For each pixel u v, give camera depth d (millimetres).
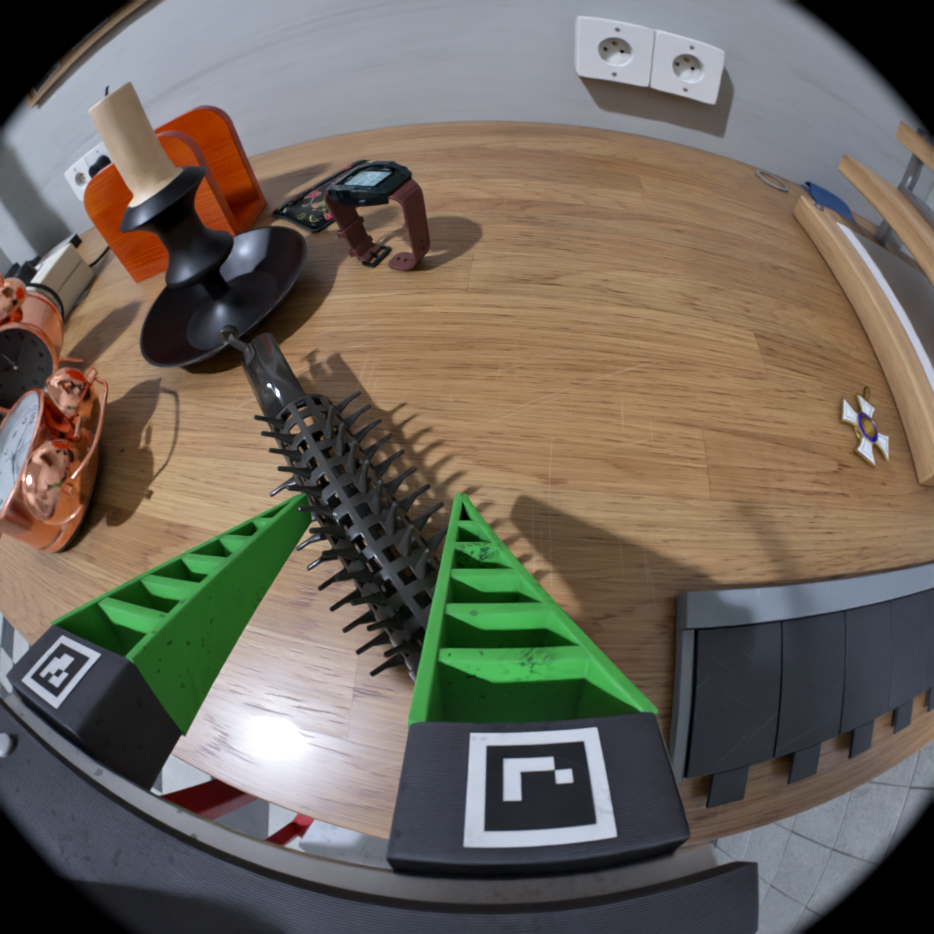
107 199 212
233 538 112
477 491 190
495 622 80
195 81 286
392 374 222
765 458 184
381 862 504
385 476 197
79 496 169
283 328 247
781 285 239
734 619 142
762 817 107
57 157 297
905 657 114
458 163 330
